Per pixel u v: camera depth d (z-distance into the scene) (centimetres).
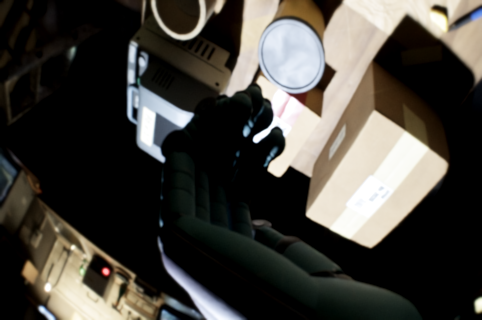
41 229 189.0
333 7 40.7
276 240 16.4
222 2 40.7
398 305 6.8
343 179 46.2
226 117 13.4
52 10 169.7
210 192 16.0
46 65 210.7
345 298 7.0
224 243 9.0
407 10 36.6
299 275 7.8
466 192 158.8
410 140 37.4
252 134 17.1
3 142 167.7
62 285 177.4
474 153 139.8
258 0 43.7
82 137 184.0
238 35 48.6
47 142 199.3
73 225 152.0
